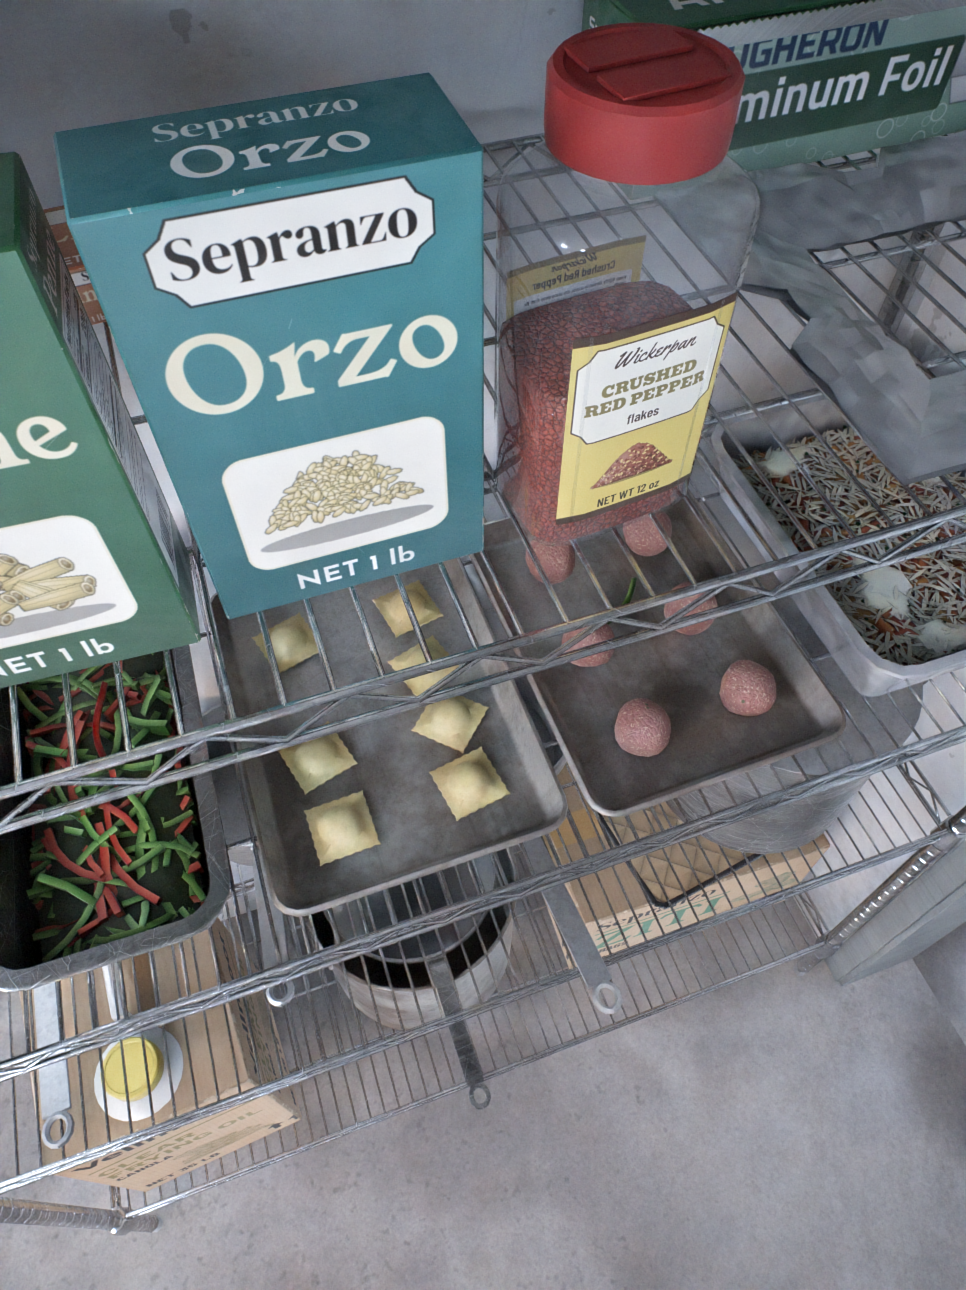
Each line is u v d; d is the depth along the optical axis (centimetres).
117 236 26.3
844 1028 160.7
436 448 37.4
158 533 36.3
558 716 77.5
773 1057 157.9
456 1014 97.8
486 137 68.7
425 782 74.1
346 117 29.0
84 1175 107.3
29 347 27.2
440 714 75.8
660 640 82.3
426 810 72.6
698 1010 162.4
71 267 51.2
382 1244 142.2
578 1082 155.6
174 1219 144.1
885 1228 143.5
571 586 85.9
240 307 29.4
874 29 58.6
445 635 82.6
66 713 38.8
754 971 147.1
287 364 31.7
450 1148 149.9
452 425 36.7
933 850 115.0
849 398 47.6
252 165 27.2
